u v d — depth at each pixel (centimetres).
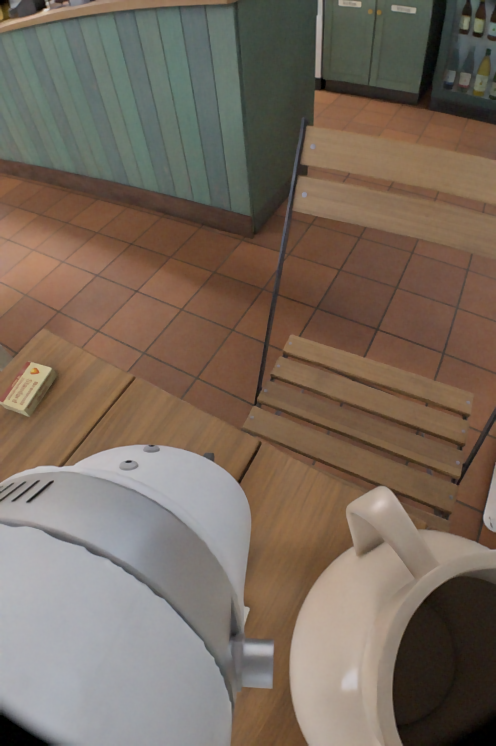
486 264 151.4
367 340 132.6
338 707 13.5
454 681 21.0
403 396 118.6
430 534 18.7
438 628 23.5
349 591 16.7
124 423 35.4
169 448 12.9
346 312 141.0
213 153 148.0
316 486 30.7
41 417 36.4
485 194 46.0
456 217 48.6
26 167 220.5
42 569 5.1
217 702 5.5
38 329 148.0
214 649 6.2
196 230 178.3
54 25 133.2
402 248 160.2
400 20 212.6
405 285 147.1
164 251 170.7
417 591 11.9
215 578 7.5
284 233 59.1
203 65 121.1
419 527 28.1
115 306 152.1
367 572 17.0
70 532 6.0
